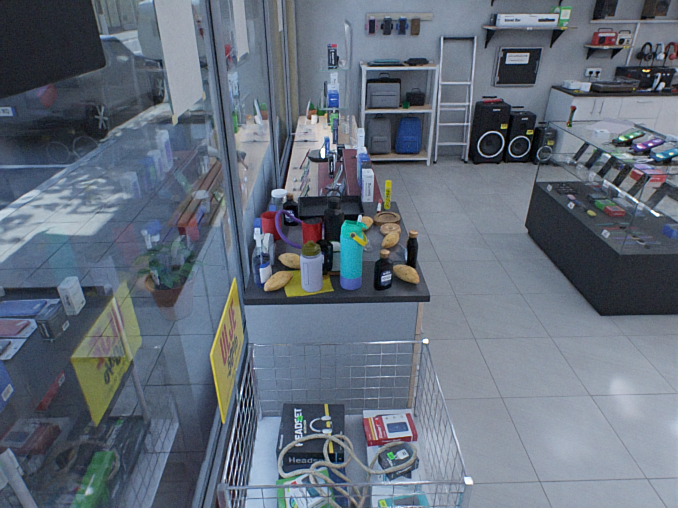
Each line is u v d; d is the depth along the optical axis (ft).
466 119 17.719
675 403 7.317
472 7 16.355
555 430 6.870
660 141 8.611
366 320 5.038
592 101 16.325
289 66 15.789
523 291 10.152
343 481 4.318
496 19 16.130
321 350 5.233
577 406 7.273
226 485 3.341
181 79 4.057
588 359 8.221
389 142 17.850
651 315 9.354
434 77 17.493
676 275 8.819
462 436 6.785
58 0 1.698
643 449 6.576
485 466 6.347
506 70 17.332
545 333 8.868
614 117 16.627
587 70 17.391
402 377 5.475
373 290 4.979
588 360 8.198
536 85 17.738
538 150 17.533
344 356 5.287
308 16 16.358
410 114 18.156
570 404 7.309
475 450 6.573
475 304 9.723
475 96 17.881
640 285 8.913
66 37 1.747
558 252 10.807
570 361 8.178
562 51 17.157
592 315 9.364
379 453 4.396
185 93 4.168
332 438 4.566
